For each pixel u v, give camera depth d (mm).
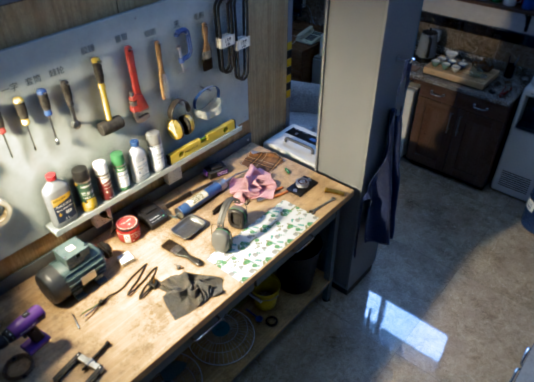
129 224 2182
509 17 3584
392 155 2514
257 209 2389
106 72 1932
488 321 2904
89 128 1978
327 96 2399
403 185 3941
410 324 2892
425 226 3558
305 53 4256
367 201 2661
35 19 1661
